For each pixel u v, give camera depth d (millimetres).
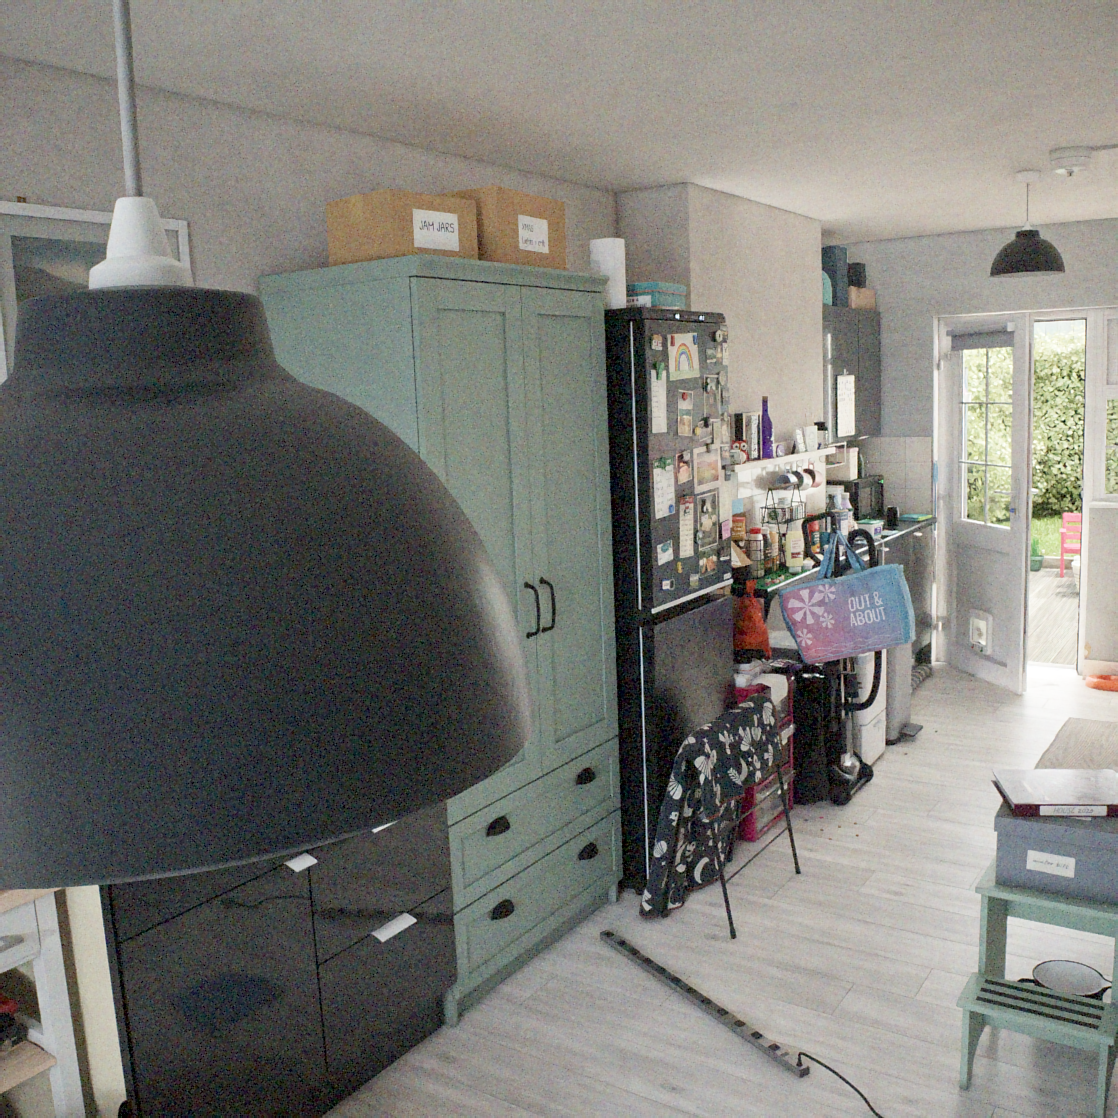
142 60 2517
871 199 4991
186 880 2241
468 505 2973
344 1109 2706
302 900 2515
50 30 2272
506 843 3194
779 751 3860
